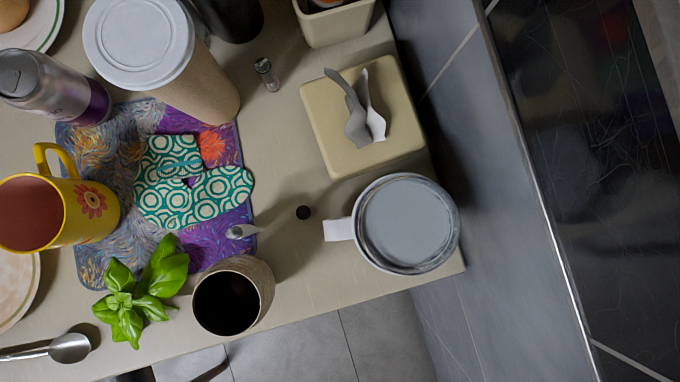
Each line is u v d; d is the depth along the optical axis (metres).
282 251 0.477
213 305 0.416
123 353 0.472
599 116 0.185
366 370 1.200
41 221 0.440
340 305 0.475
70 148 0.478
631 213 0.183
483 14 0.261
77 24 0.487
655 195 0.166
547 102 0.222
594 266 0.224
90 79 0.441
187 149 0.473
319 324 1.205
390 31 0.489
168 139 0.467
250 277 0.366
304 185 0.481
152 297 0.441
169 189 0.470
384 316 1.207
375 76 0.397
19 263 0.471
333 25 0.427
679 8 0.140
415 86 0.476
